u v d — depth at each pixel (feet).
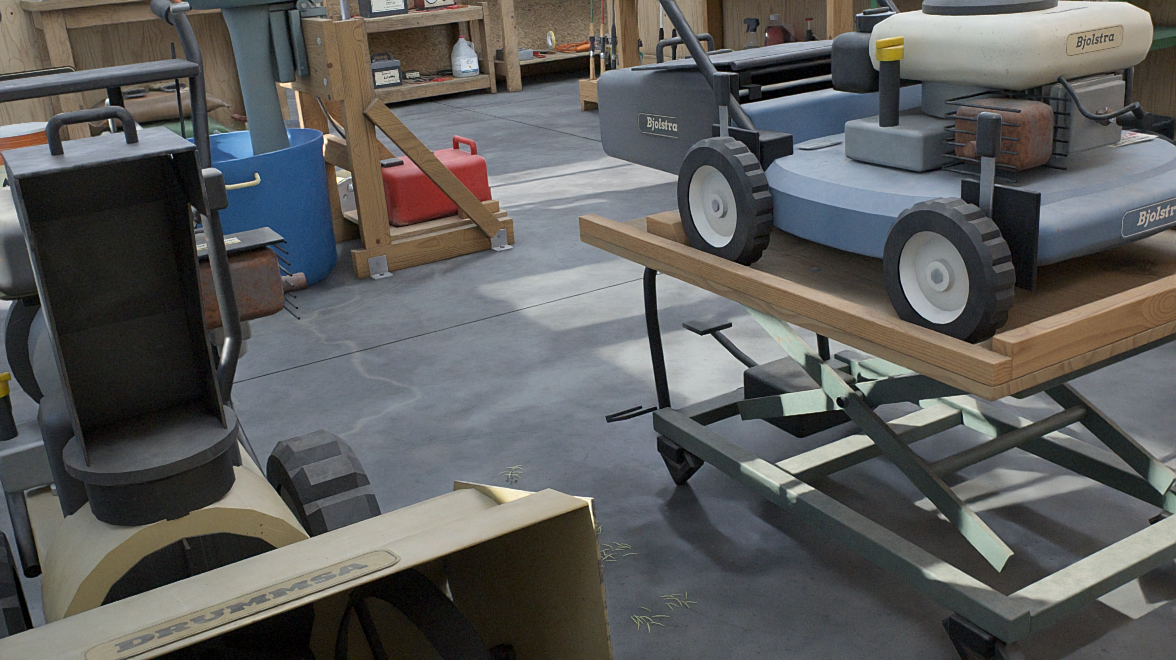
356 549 3.861
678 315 9.965
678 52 19.235
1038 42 4.522
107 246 4.168
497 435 7.926
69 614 4.064
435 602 3.907
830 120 5.986
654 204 13.813
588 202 14.185
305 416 8.518
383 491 7.267
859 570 5.977
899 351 4.467
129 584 4.135
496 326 10.081
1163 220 4.608
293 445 5.442
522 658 4.253
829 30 13.179
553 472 7.325
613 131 7.188
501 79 25.903
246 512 4.302
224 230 11.008
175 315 4.436
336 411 8.560
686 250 5.714
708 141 5.476
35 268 3.821
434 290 11.238
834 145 5.710
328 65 11.002
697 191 5.704
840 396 5.683
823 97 5.935
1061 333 4.201
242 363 9.714
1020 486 6.668
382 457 7.741
